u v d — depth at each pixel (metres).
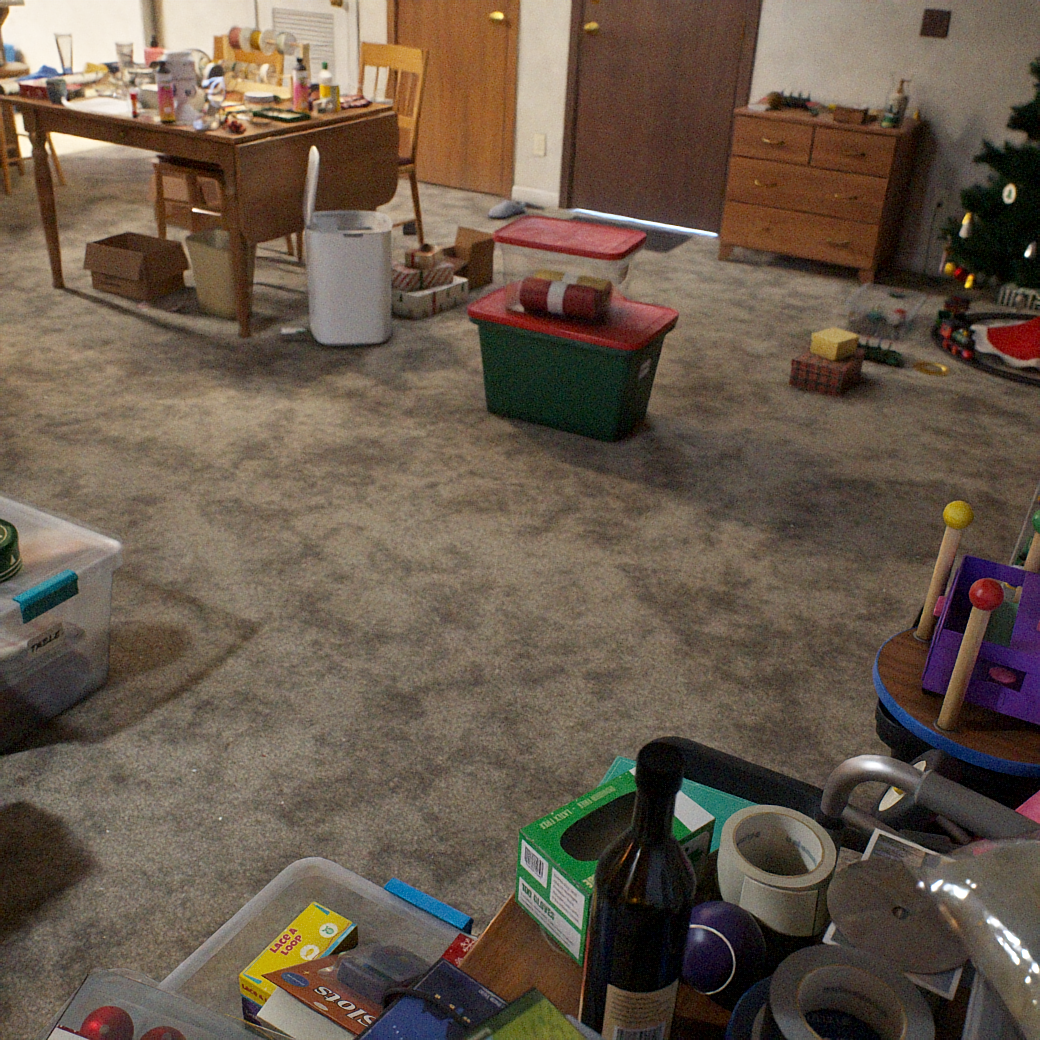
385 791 2.238
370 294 4.296
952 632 1.629
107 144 7.440
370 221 4.419
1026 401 4.235
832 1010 0.894
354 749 2.343
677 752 0.798
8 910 1.937
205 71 4.761
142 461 3.444
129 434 3.605
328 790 2.233
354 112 4.558
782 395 4.168
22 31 7.989
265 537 3.080
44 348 4.216
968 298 4.989
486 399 3.881
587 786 2.279
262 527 3.127
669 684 2.590
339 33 6.767
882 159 5.144
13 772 2.234
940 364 4.540
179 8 7.259
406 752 2.343
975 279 4.401
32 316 4.511
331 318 4.309
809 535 3.243
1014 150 4.530
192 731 2.367
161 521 3.129
